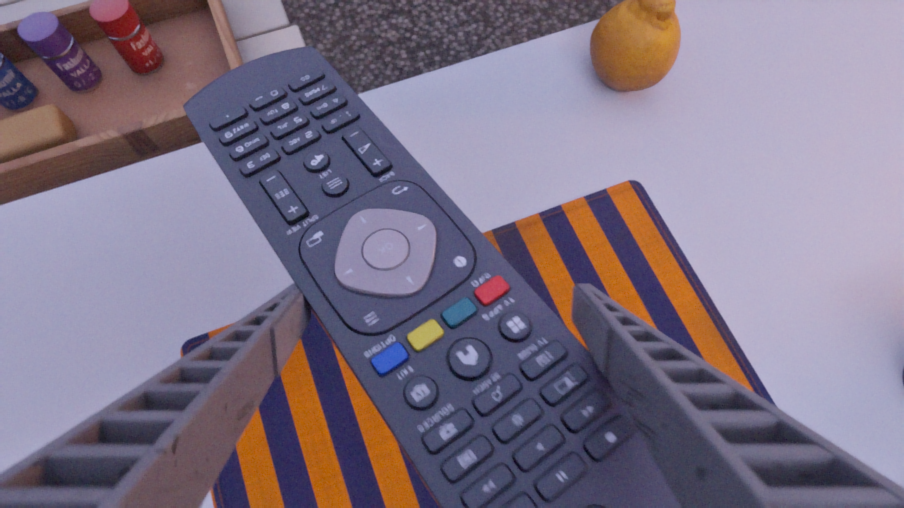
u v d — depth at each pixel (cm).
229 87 19.0
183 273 40.4
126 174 43.5
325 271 15.1
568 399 13.2
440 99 46.5
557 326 14.1
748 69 47.9
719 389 9.4
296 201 16.2
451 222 15.8
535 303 14.5
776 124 45.7
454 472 12.3
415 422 13.0
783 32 49.5
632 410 11.0
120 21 51.6
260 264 40.7
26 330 38.7
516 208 42.6
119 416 8.5
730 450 7.6
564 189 43.3
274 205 16.9
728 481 7.3
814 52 48.6
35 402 36.9
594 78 47.4
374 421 36.3
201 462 8.8
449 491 12.3
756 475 7.6
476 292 14.5
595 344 13.3
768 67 48.0
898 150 44.8
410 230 15.6
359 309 14.5
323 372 37.4
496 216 42.3
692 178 43.7
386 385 13.5
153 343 38.5
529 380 13.5
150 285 40.1
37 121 51.5
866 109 46.3
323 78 19.1
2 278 40.2
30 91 55.6
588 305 14.0
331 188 16.5
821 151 44.7
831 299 40.0
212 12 56.0
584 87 47.0
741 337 38.9
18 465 7.3
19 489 6.8
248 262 40.8
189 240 41.4
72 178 52.8
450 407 13.2
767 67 48.0
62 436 8.0
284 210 16.1
